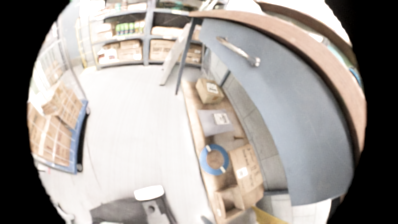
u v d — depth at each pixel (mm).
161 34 989
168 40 1125
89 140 500
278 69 100
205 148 640
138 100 934
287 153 91
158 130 827
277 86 108
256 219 457
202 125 724
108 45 854
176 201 524
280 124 107
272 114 121
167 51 1252
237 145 745
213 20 236
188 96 901
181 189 595
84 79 780
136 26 767
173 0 757
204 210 520
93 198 240
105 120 676
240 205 396
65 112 247
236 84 972
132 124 770
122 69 1144
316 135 51
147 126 812
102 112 700
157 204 349
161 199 395
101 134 591
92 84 806
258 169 636
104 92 827
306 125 67
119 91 913
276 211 344
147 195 368
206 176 539
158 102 1002
